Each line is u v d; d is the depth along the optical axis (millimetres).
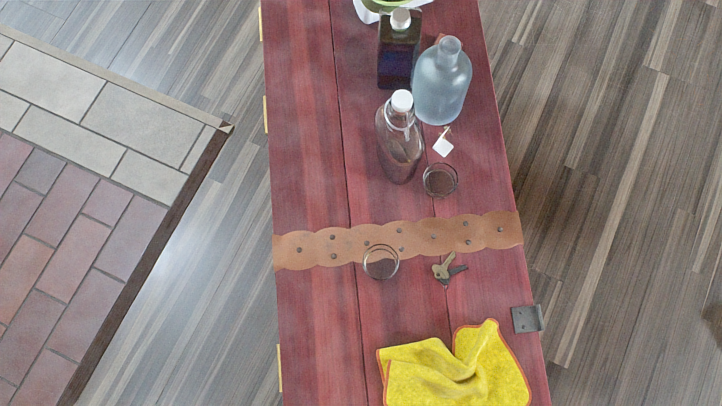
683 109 1510
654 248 1402
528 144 1480
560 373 1318
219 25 1577
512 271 859
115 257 1379
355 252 865
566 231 1414
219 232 1410
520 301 846
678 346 1336
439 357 792
